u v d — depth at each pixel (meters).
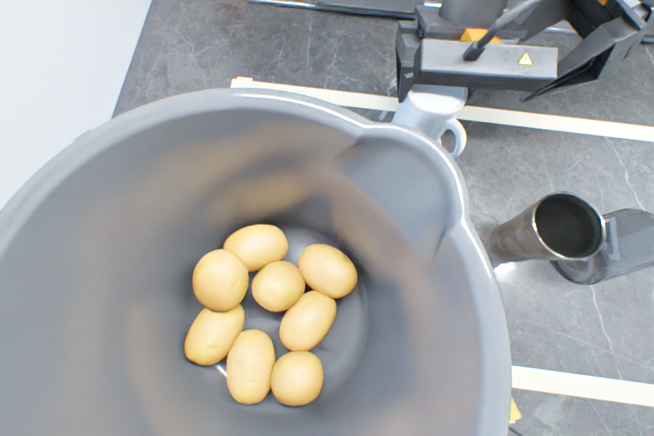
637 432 0.372
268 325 0.400
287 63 0.511
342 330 0.398
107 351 0.266
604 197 0.449
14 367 0.198
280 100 0.212
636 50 0.516
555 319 0.406
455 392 0.190
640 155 0.467
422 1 0.510
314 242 0.425
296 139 0.241
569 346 0.397
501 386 0.165
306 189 0.312
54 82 0.384
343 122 0.208
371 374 0.321
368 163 0.237
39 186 0.196
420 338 0.248
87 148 0.204
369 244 0.322
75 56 0.409
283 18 0.535
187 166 0.261
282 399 0.320
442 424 0.191
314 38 0.524
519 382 0.386
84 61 0.424
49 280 0.220
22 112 0.351
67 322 0.235
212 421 0.318
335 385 0.372
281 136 0.241
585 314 0.408
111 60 0.470
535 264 0.425
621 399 0.381
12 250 0.195
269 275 0.340
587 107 0.488
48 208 0.204
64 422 0.214
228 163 0.275
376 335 0.350
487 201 0.448
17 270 0.200
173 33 0.527
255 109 0.217
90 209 0.230
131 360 0.288
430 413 0.206
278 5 0.540
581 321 0.405
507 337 0.172
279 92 0.213
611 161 0.464
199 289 0.316
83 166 0.207
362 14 0.537
